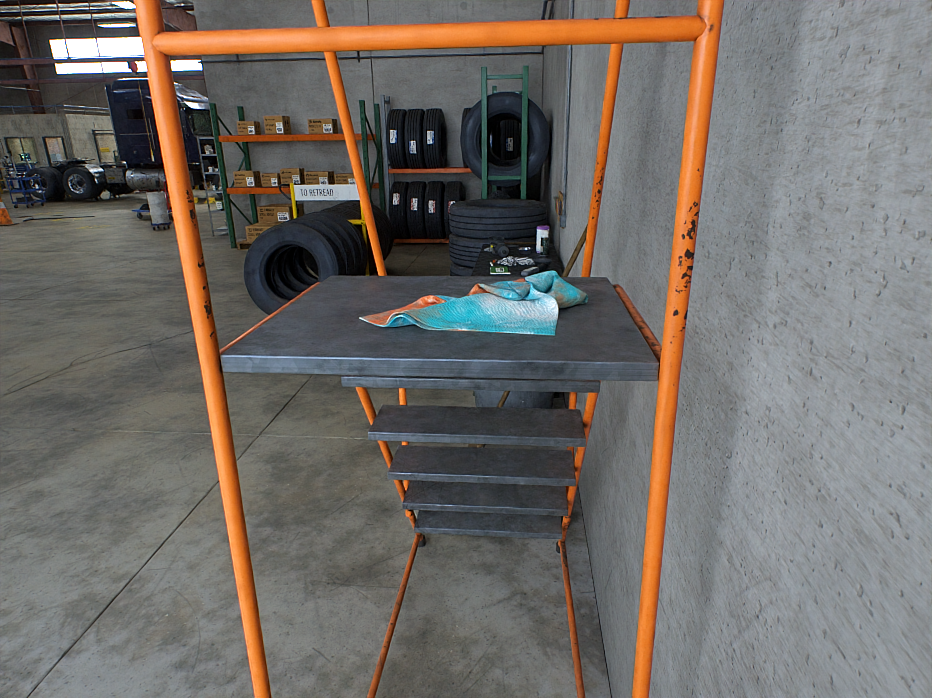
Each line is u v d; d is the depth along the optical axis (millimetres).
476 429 1667
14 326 6077
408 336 900
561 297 1024
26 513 2987
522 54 9909
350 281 1256
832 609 603
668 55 1327
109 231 12595
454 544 2713
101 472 3350
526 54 9903
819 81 647
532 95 10111
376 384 1401
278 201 11127
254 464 3411
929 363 466
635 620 1587
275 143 10766
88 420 3984
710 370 1000
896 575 502
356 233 6670
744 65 868
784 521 714
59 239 11625
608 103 1366
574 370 794
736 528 869
